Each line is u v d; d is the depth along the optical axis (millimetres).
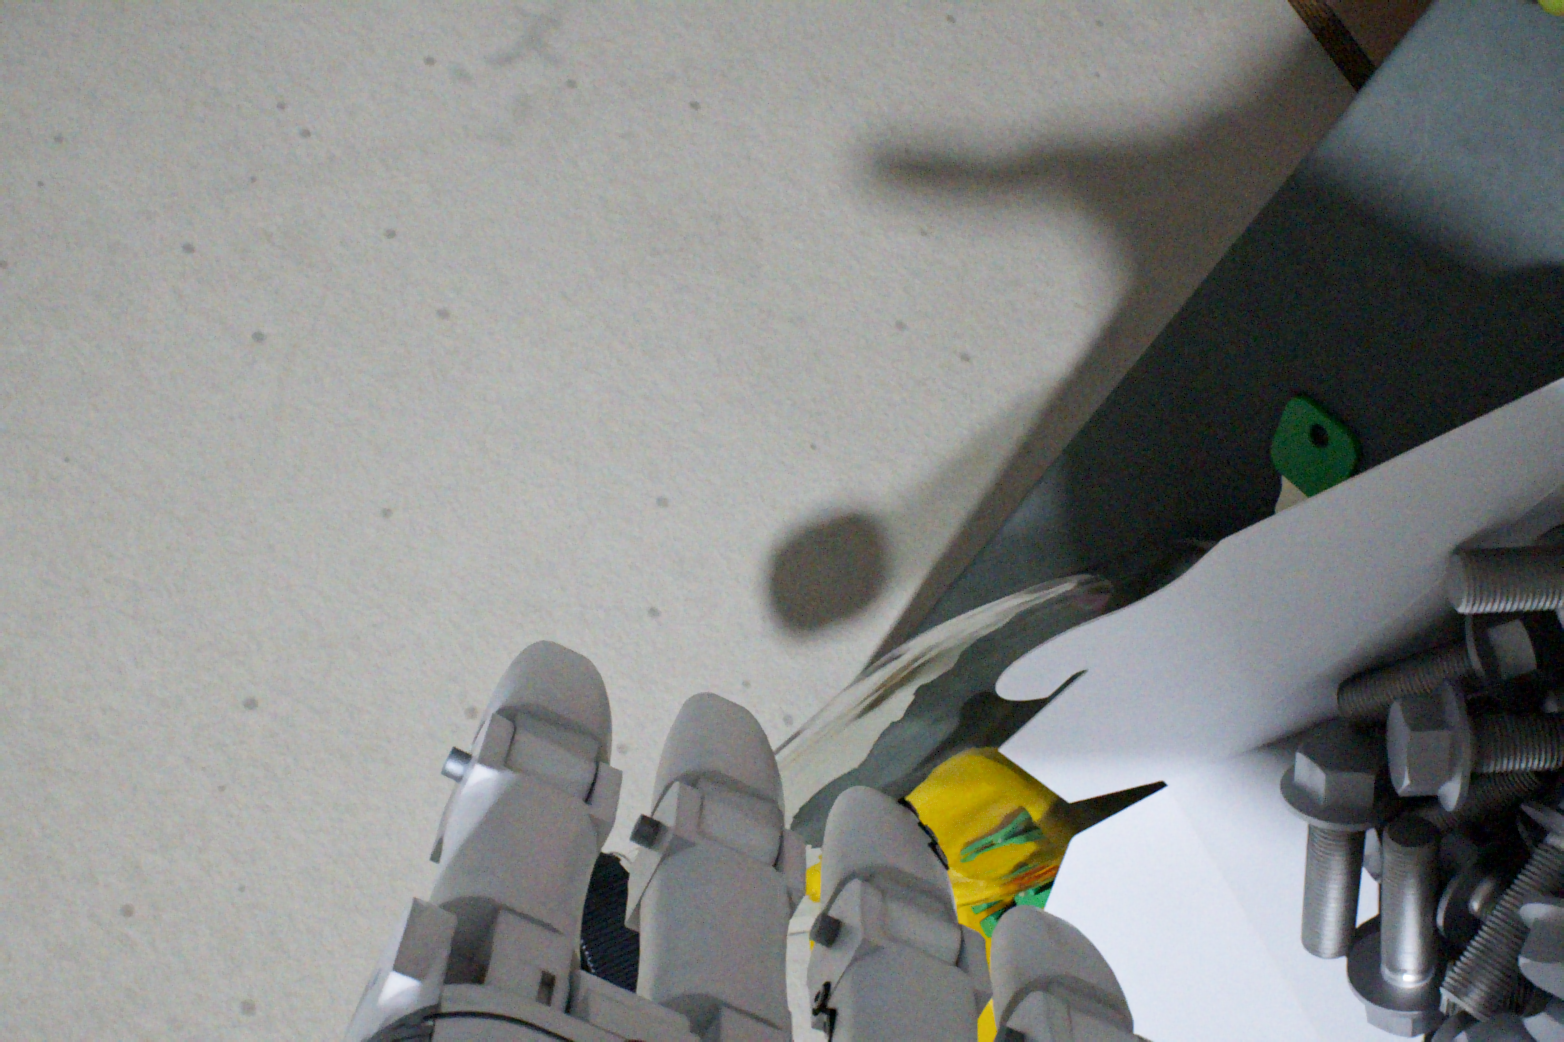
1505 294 450
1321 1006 479
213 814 720
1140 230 992
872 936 207
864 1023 197
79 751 715
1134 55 1050
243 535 773
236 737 735
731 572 831
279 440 796
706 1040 180
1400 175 463
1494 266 450
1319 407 503
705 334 882
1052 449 912
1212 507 546
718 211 916
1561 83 421
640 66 942
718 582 827
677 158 923
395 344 832
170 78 859
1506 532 401
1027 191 980
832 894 225
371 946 715
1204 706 444
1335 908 469
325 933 712
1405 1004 462
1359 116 467
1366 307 483
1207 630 394
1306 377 505
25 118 828
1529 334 448
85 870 696
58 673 725
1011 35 1028
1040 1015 211
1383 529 372
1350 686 464
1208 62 1065
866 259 930
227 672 746
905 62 996
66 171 822
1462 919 458
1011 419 913
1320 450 506
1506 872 458
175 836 712
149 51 862
